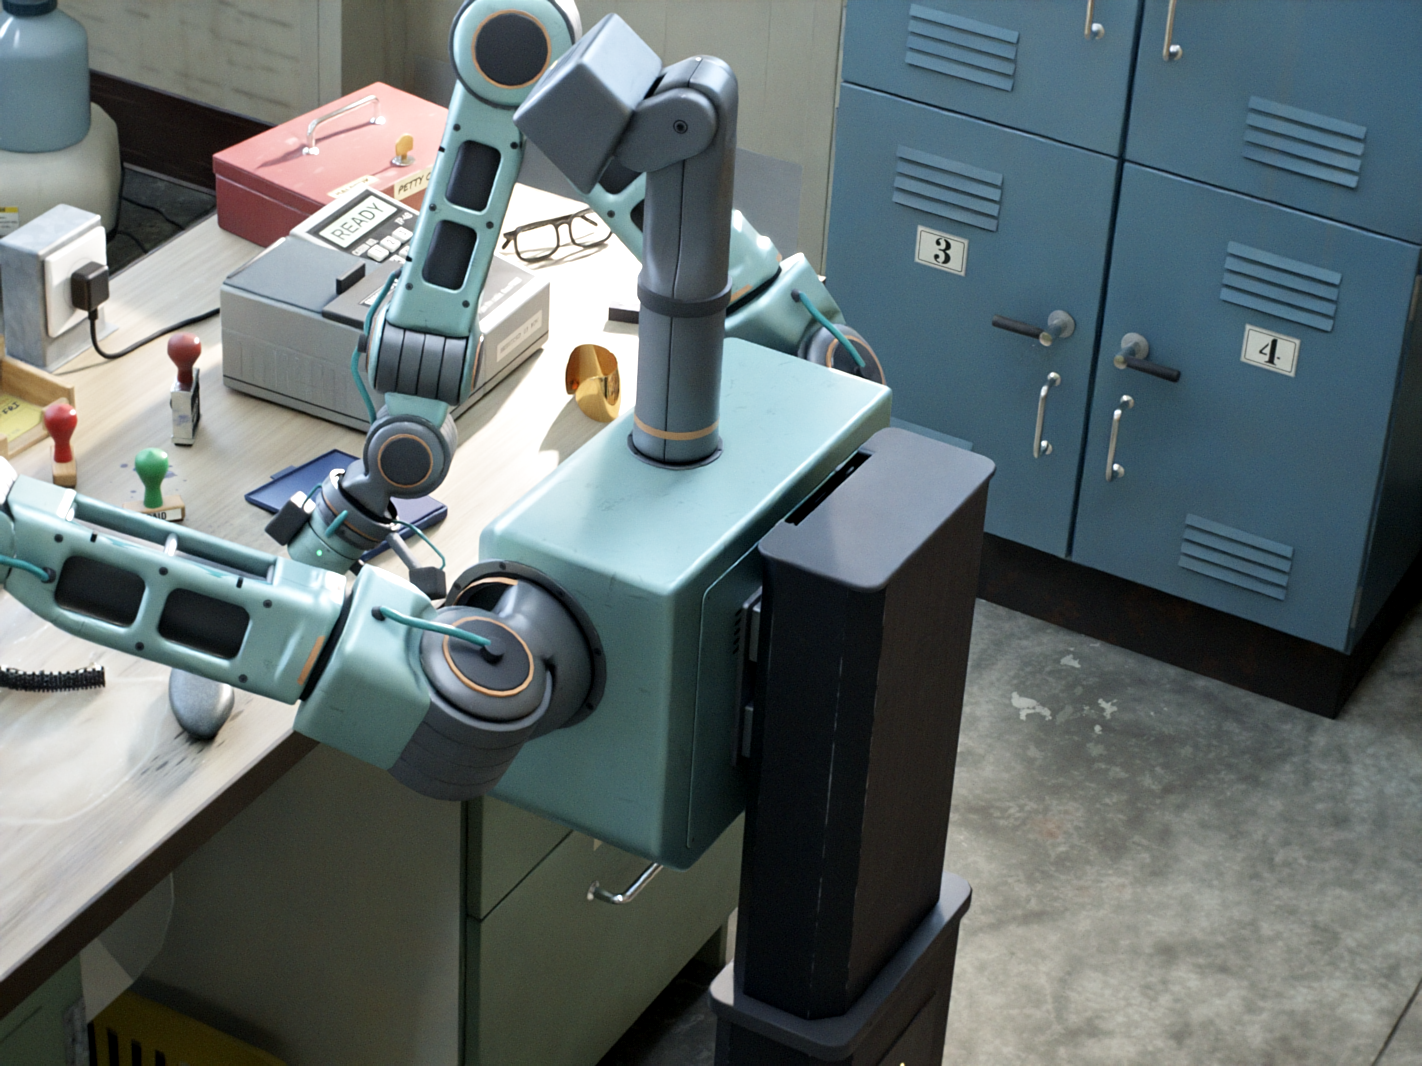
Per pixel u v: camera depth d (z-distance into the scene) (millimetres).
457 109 2412
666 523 2179
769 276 2442
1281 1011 3752
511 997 3204
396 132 3337
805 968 2296
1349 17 3737
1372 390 3950
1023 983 3774
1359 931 3886
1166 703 4276
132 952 3202
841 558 2136
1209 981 3793
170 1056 3300
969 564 2259
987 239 4132
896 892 2344
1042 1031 3703
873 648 2149
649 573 2126
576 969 3331
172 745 2558
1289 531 4104
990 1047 3675
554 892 3219
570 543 2152
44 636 2676
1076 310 4114
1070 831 4028
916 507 2196
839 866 2246
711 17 4920
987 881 3935
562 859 3212
